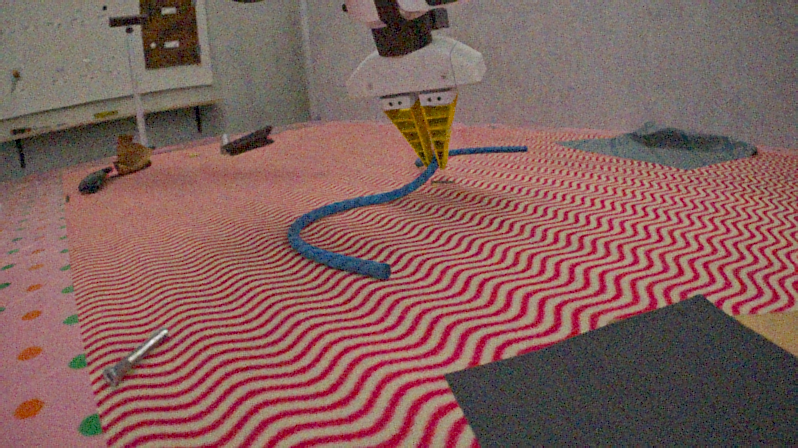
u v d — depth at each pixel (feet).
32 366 0.677
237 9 8.005
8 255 1.338
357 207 1.539
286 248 1.202
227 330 0.797
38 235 1.566
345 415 0.562
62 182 2.951
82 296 0.971
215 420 0.559
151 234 1.435
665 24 2.439
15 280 1.099
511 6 3.288
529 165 1.975
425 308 0.826
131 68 4.216
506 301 0.820
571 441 0.464
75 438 0.510
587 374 0.575
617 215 1.220
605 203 1.340
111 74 6.735
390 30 1.353
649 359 0.572
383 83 1.496
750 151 1.834
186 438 0.523
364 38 4.736
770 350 0.520
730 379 0.487
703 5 2.210
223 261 1.143
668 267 0.867
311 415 0.565
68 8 6.060
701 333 0.605
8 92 5.714
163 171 2.824
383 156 2.523
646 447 0.422
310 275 1.016
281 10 8.549
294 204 1.654
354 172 2.145
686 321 0.642
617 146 2.243
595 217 1.223
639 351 0.594
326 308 0.857
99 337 0.780
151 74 7.158
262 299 0.914
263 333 0.780
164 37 7.107
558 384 0.572
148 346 0.717
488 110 3.723
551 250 1.030
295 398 0.601
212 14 7.734
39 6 5.749
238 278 1.028
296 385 0.630
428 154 1.674
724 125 2.311
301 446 0.510
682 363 0.547
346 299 0.888
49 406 0.572
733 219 1.083
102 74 6.642
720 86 2.272
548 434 0.484
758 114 2.123
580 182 1.614
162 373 0.667
